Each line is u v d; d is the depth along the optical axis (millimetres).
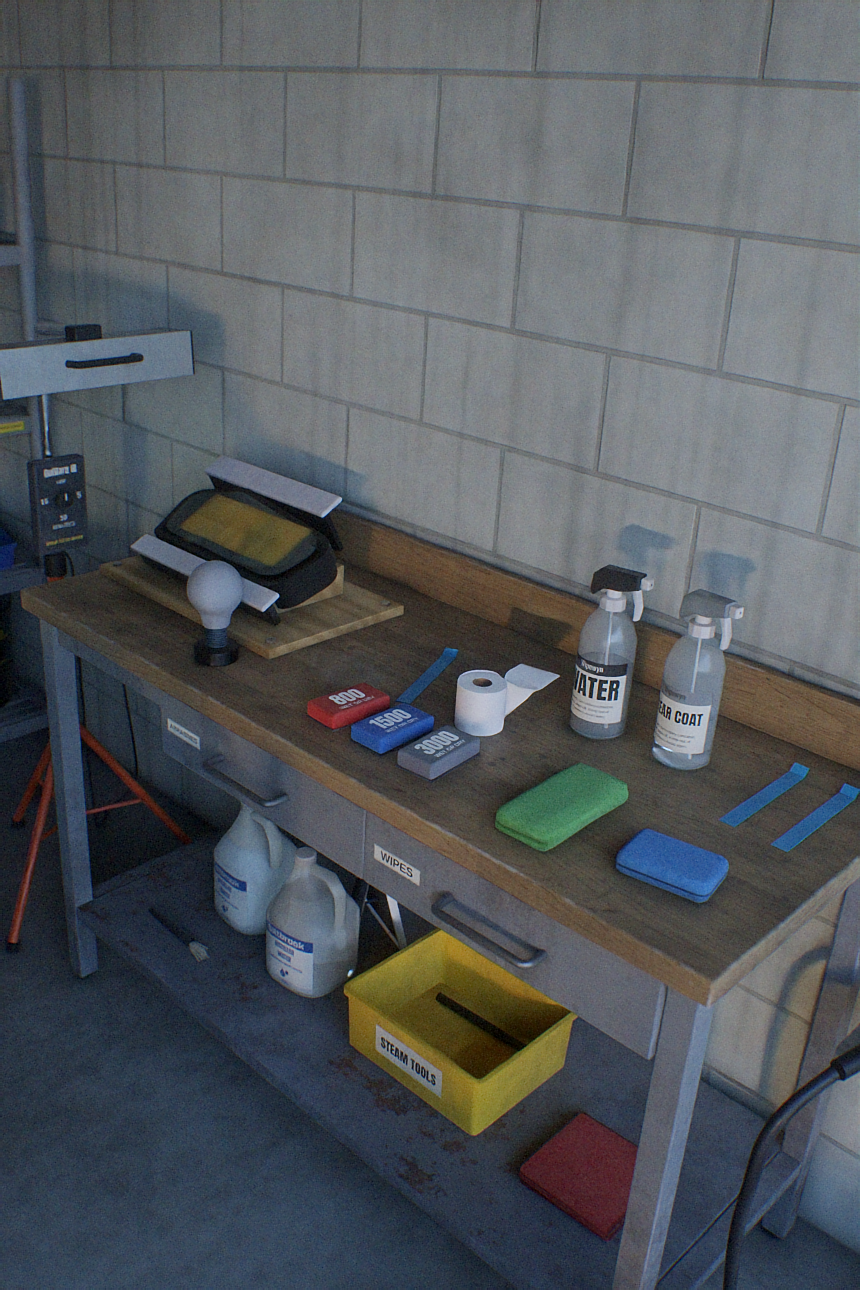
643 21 1709
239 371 2572
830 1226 2047
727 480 1816
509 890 1489
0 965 2590
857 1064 1556
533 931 1497
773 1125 1535
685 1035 1377
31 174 2950
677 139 1723
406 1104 2032
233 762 1880
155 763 3272
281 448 2540
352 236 2232
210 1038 2428
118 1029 2434
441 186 2053
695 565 1896
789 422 1720
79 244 2878
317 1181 2113
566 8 1791
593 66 1786
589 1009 1463
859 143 1544
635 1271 1546
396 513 2345
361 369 2308
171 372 2365
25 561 3244
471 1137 1972
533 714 1867
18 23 2823
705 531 1867
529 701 1908
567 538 2063
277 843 2367
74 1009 2480
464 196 2024
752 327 1721
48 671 2274
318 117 2212
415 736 1762
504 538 2165
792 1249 2028
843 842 1573
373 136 2130
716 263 1733
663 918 1399
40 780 2916
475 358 2101
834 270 1614
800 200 1620
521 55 1869
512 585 2140
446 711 1859
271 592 2050
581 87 1810
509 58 1886
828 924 1894
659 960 1344
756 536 1806
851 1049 1577
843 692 1772
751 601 1842
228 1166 2131
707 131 1688
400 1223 2040
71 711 2312
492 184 1976
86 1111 2227
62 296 2992
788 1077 2029
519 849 1517
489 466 2145
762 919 1407
